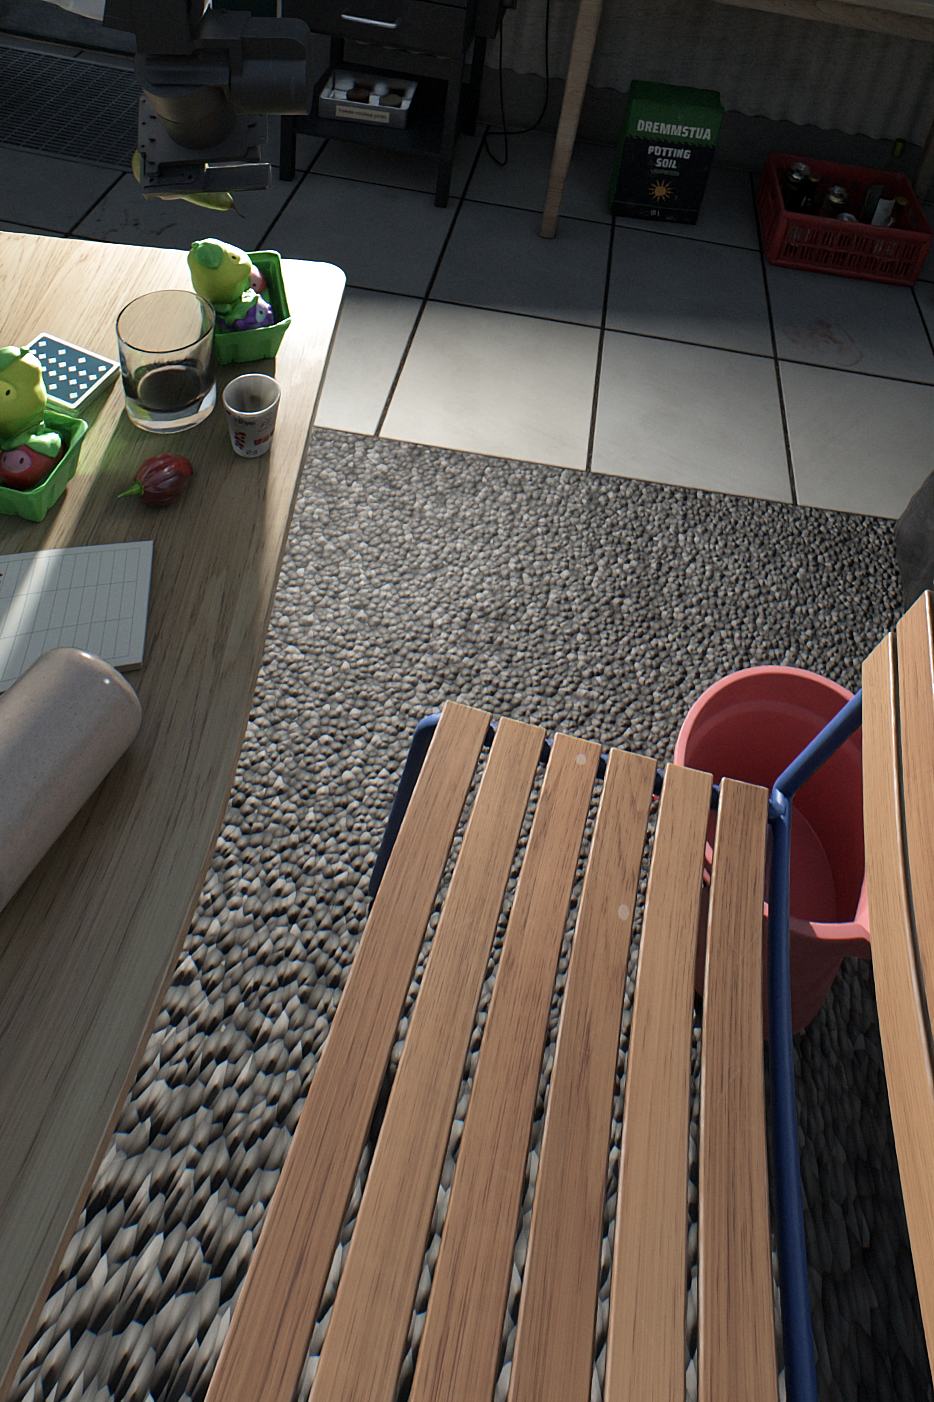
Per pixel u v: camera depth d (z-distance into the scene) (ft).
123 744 1.857
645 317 7.262
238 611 2.277
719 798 2.961
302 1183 2.274
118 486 2.508
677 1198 2.335
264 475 2.642
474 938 2.536
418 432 5.926
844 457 6.398
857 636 5.221
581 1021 2.458
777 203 8.078
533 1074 2.389
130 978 1.728
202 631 2.213
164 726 2.013
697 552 5.536
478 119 9.356
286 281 3.346
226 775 1.955
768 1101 3.578
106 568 2.270
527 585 5.151
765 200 8.620
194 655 2.158
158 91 2.276
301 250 7.213
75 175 7.467
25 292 3.048
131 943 1.754
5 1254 1.599
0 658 2.053
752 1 6.957
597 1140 2.351
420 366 6.409
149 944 1.753
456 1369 2.199
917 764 2.272
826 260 8.349
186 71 2.297
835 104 9.154
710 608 5.228
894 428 6.723
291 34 2.343
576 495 5.734
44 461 2.342
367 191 8.017
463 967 2.490
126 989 1.720
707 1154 2.376
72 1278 3.263
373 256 7.305
